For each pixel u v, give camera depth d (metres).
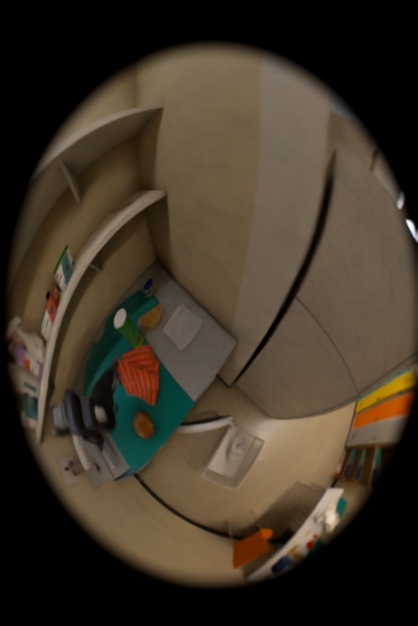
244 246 0.286
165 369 0.507
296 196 0.130
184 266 0.561
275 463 0.839
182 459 0.934
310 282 0.257
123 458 0.270
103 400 0.142
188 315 0.606
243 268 0.329
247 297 0.379
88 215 0.224
